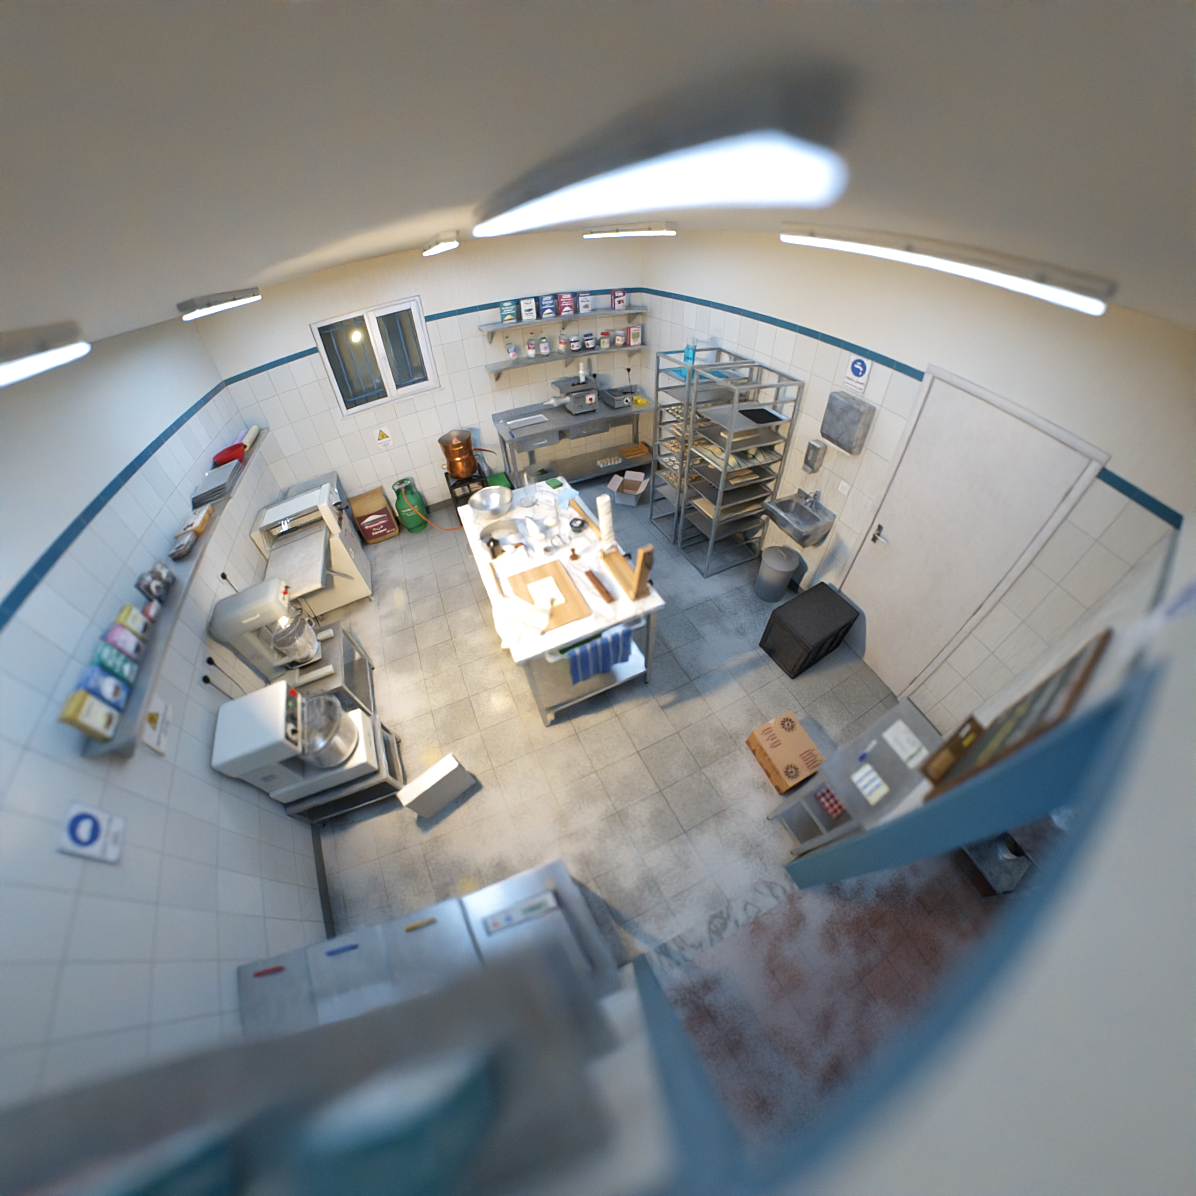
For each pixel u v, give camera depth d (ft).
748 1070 4.339
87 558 3.405
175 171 0.593
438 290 9.457
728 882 6.561
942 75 0.429
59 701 2.615
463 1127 0.772
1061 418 3.978
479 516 9.302
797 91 0.564
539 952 2.346
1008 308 3.969
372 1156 0.563
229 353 7.691
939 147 0.763
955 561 6.549
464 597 11.517
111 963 2.054
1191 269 0.910
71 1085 0.722
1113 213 0.756
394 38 0.390
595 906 6.356
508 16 0.384
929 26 0.319
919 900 5.867
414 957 3.794
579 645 9.519
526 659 6.668
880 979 5.046
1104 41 0.231
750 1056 4.488
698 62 0.550
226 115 0.460
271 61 0.359
